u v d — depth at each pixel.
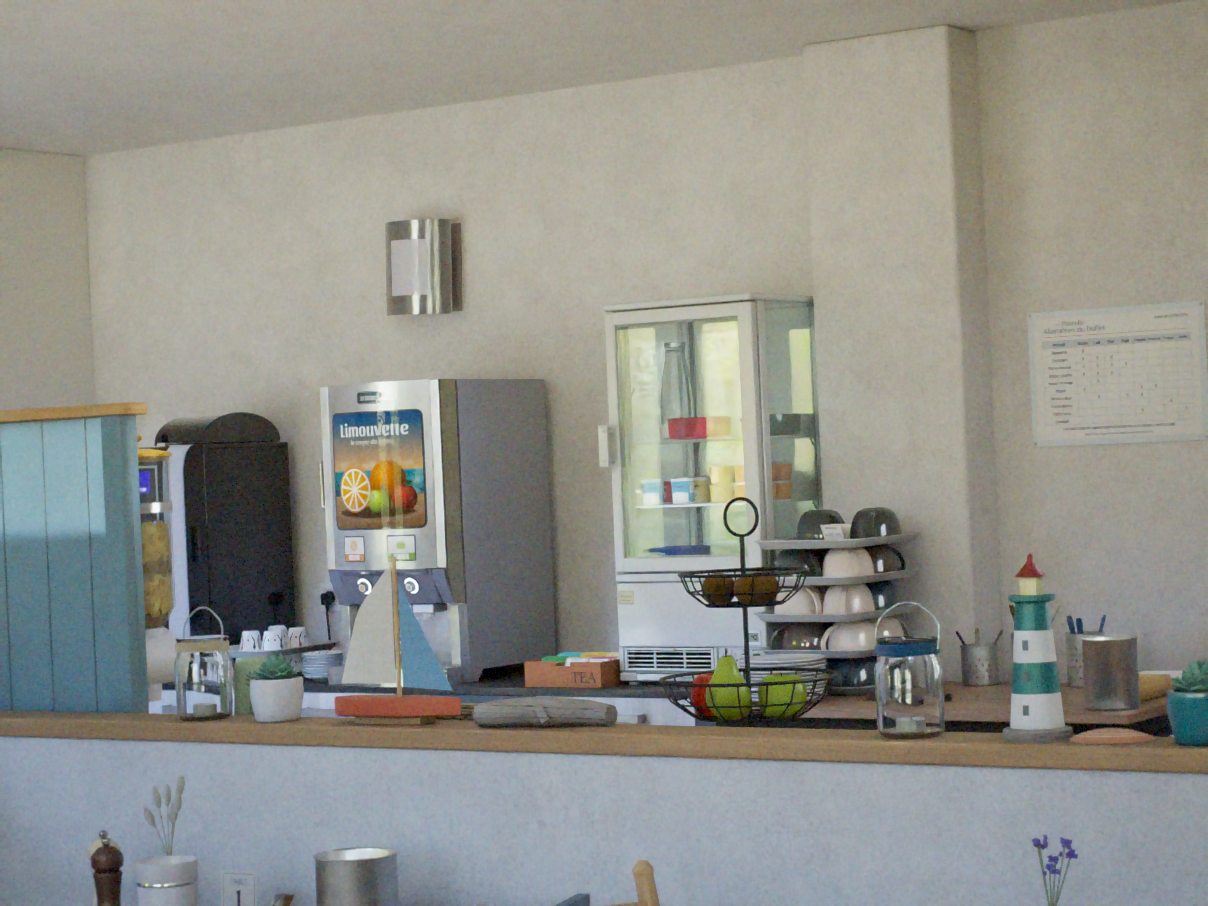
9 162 7.830
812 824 3.438
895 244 6.364
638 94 6.962
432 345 7.361
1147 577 6.197
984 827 3.301
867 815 3.393
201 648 4.054
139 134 7.645
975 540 6.298
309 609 7.632
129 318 8.004
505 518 6.925
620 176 6.999
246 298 7.741
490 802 3.729
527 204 7.170
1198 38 6.099
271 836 3.959
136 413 4.290
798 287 6.705
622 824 3.605
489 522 6.864
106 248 8.052
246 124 7.530
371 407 6.771
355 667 3.918
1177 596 6.157
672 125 6.905
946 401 6.297
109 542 4.290
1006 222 6.379
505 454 6.936
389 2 5.666
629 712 6.358
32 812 4.241
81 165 8.083
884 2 5.943
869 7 6.001
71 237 8.035
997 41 6.382
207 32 5.946
